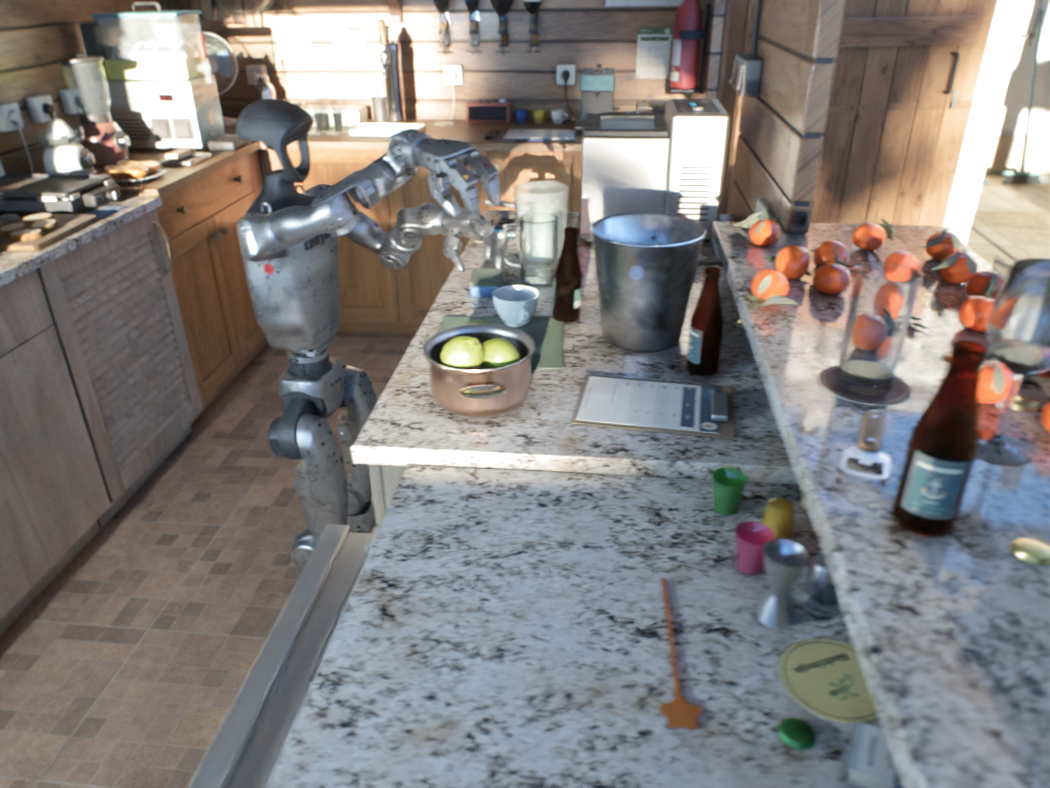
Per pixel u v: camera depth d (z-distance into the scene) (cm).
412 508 104.8
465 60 364.5
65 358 220.3
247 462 281.6
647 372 134.1
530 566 94.3
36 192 237.5
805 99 142.6
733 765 70.3
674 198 191.9
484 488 108.7
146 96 303.2
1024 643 60.0
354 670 80.5
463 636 84.4
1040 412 91.2
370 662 81.4
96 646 204.6
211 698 189.4
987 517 73.9
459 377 116.5
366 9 358.8
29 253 205.2
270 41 369.9
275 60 373.6
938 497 69.2
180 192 279.3
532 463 112.3
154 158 302.5
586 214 196.0
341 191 133.4
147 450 260.5
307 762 71.1
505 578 92.5
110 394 240.8
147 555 236.8
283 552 237.3
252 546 240.0
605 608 87.9
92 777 170.9
